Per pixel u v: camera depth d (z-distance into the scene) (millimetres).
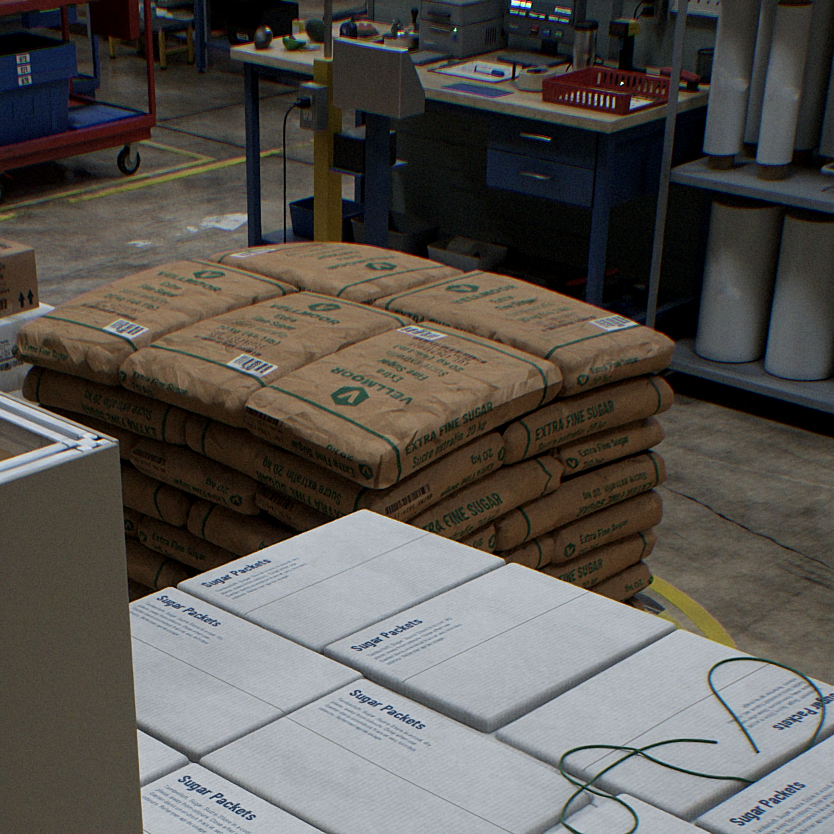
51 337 4397
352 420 3856
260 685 2416
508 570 2698
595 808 2179
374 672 2446
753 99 6208
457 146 7494
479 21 6894
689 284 6912
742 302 6303
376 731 2310
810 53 6028
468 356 4071
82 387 4373
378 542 2792
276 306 4365
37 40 8906
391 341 4150
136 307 4428
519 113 6290
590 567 4402
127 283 4589
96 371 4282
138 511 4424
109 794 1622
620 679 2416
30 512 1448
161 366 4148
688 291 6926
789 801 2154
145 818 2150
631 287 6754
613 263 7129
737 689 2381
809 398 6114
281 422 3906
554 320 4291
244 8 11097
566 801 2171
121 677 1580
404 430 3818
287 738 2297
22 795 1552
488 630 2533
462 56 6902
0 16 8396
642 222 6970
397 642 2509
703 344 6441
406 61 5121
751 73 6058
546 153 6308
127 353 4265
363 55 5197
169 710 2364
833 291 6095
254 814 2153
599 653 2470
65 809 1592
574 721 2328
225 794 2191
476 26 6893
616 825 2116
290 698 2384
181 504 4282
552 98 6270
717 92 6076
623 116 6088
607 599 2610
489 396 3942
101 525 1502
